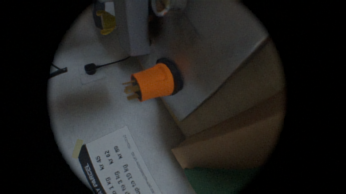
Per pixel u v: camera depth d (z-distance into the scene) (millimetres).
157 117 337
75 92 300
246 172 85
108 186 211
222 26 97
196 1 108
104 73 354
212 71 127
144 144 286
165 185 248
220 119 190
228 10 86
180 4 115
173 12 121
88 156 230
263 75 112
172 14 126
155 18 177
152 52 231
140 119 319
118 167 239
